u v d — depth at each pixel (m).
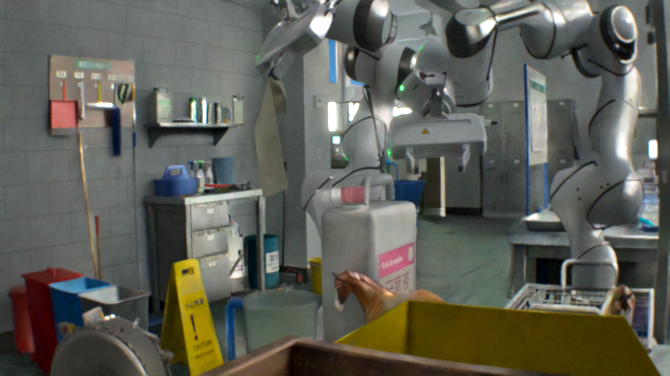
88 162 4.370
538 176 10.171
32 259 3.907
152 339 2.651
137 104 4.805
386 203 1.041
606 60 1.273
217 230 4.849
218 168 5.458
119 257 4.637
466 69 1.199
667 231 1.906
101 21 4.445
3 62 3.676
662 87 1.898
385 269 0.965
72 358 2.353
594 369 0.593
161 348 3.460
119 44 4.617
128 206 4.727
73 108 4.200
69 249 4.204
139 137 4.829
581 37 1.287
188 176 5.049
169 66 5.116
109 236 4.550
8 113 3.729
